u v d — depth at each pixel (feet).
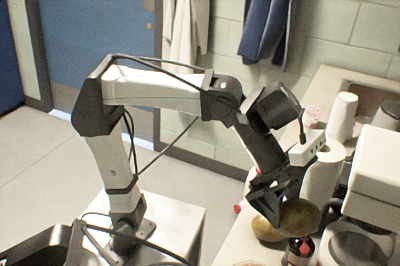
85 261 1.319
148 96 2.248
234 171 8.350
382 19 5.791
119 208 2.736
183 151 8.709
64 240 1.318
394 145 2.569
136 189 2.806
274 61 6.740
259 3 5.920
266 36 6.095
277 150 2.251
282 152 2.271
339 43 6.212
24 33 9.133
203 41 6.921
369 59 6.132
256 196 2.249
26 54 9.441
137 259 3.024
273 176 2.207
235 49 7.027
